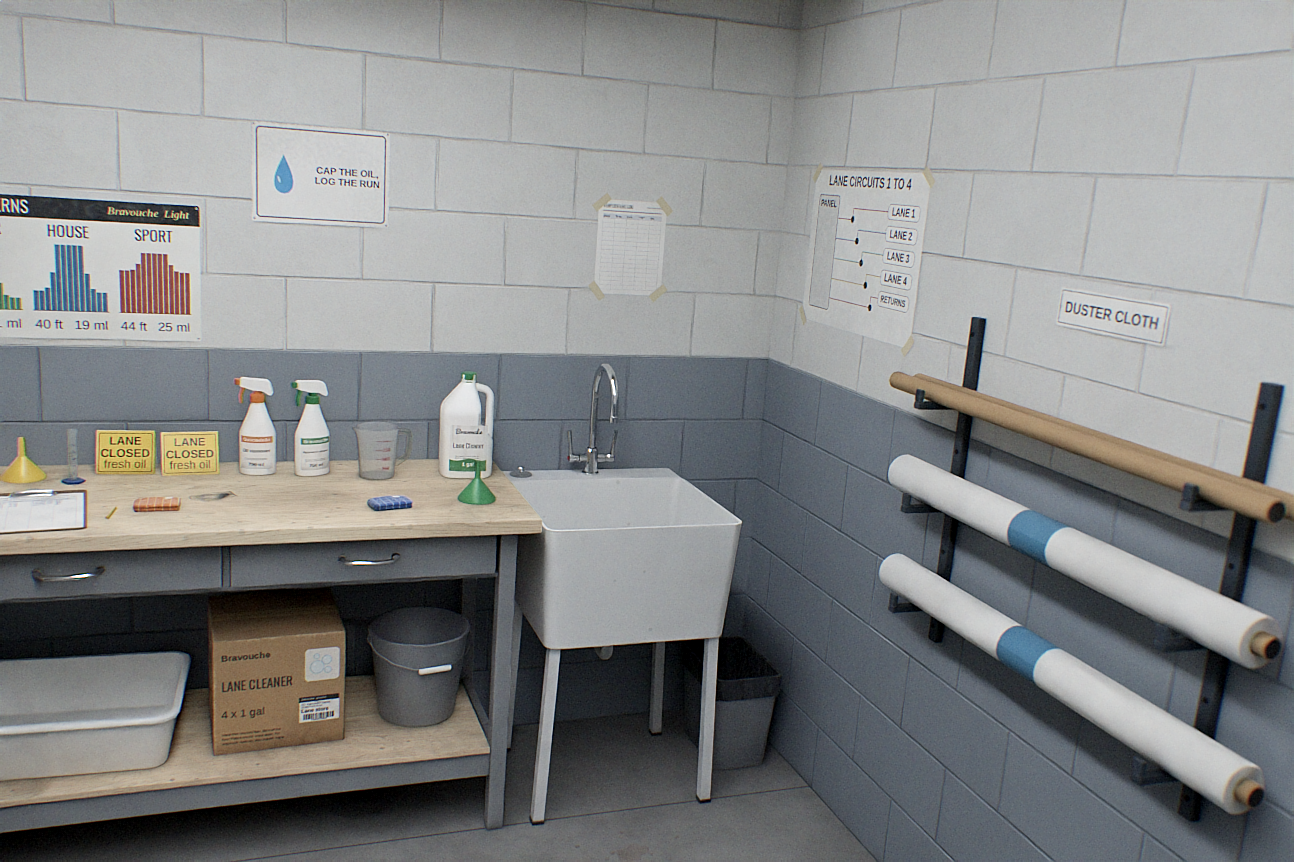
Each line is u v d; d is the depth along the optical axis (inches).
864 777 123.24
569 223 131.64
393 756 116.02
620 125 131.00
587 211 132.03
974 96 104.18
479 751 118.84
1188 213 81.12
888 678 118.53
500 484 123.88
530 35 125.30
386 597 134.65
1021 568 98.41
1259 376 75.65
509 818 123.82
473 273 129.23
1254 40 75.95
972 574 104.91
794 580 138.20
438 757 117.42
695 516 133.57
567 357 135.32
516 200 128.96
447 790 128.45
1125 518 86.96
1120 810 87.80
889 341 117.69
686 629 122.88
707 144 135.07
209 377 122.27
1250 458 75.33
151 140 115.20
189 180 117.20
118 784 107.63
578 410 137.35
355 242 124.11
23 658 118.86
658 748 141.34
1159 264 83.64
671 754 140.11
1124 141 86.84
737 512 148.08
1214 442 79.10
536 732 143.10
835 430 128.50
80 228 114.75
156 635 126.71
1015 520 92.70
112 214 115.42
